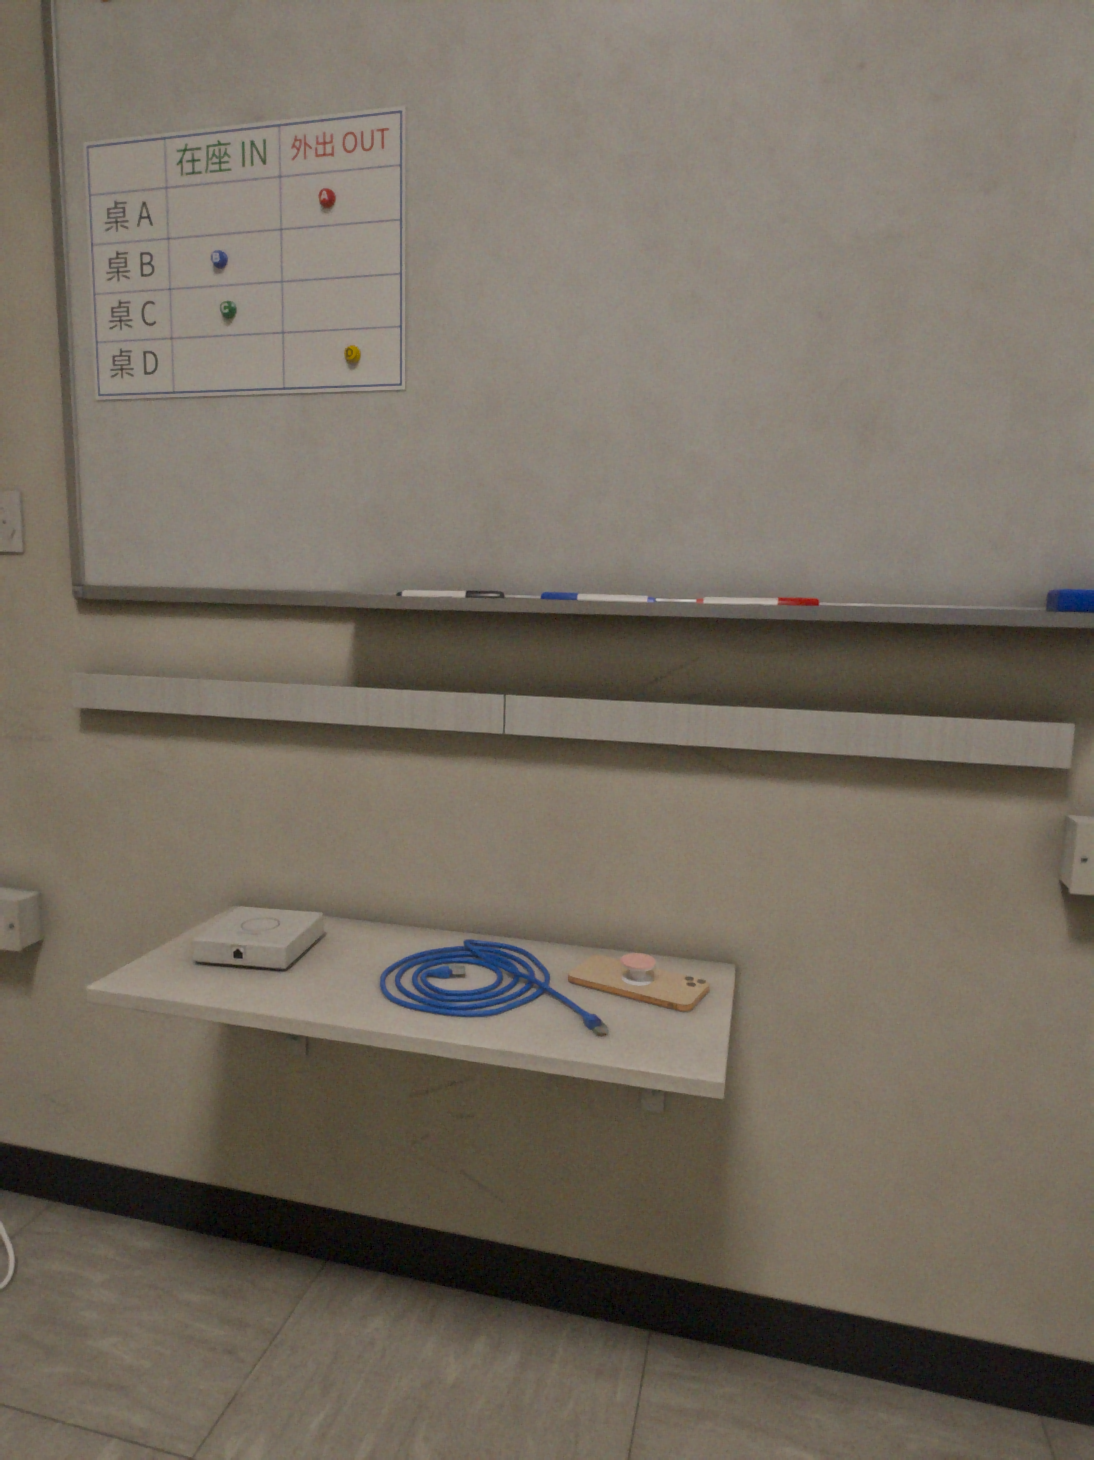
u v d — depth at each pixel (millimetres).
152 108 1051
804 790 989
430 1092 1155
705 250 926
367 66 984
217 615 1136
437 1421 993
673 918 1045
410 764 1099
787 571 950
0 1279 1181
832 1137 1035
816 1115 1036
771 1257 1073
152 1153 1279
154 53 1041
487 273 983
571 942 1080
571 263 960
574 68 933
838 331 907
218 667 1145
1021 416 877
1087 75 827
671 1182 1091
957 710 939
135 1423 981
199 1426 980
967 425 890
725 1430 991
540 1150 1129
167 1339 1093
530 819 1071
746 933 1027
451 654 1067
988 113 850
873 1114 1020
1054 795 928
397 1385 1037
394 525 1049
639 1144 1095
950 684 938
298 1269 1212
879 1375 1059
